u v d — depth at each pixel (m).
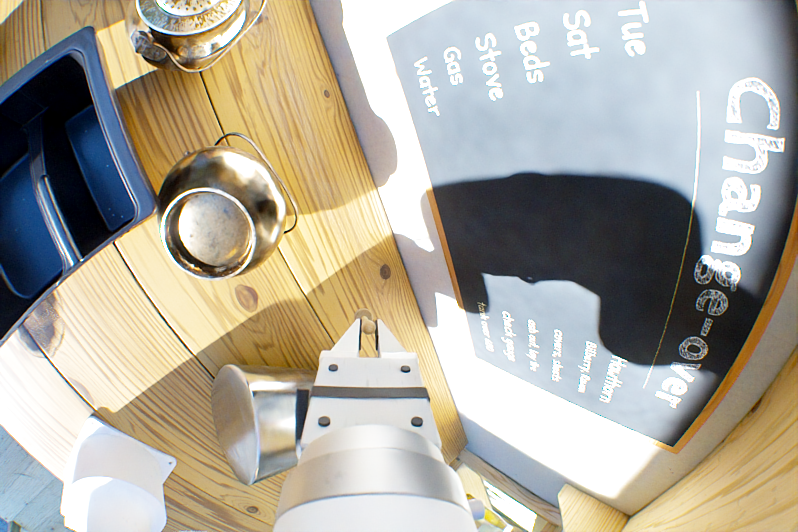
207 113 0.228
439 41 0.187
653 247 0.157
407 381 0.163
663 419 0.206
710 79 0.080
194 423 0.274
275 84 0.264
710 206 0.114
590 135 0.154
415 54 0.210
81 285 0.174
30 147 0.086
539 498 0.607
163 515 0.185
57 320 0.156
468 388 0.538
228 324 0.291
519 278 0.274
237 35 0.182
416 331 0.495
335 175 0.340
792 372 0.080
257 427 0.210
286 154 0.295
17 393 0.110
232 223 0.194
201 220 0.182
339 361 0.176
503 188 0.231
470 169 0.245
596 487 0.381
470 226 0.286
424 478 0.083
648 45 0.095
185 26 0.133
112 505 0.132
